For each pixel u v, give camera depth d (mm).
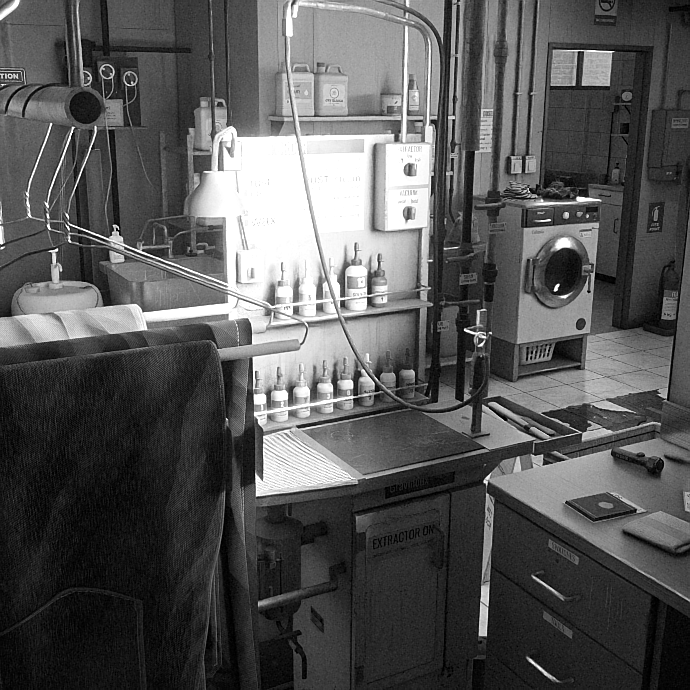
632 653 1740
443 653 2373
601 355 6271
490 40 5738
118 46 5679
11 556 715
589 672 1857
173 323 4509
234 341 850
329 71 5258
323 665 2384
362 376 2443
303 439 2250
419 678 2369
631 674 1750
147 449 743
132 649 791
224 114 5125
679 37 6503
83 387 706
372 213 2379
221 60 5495
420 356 2545
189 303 4518
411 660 2313
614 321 7018
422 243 2458
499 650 2126
